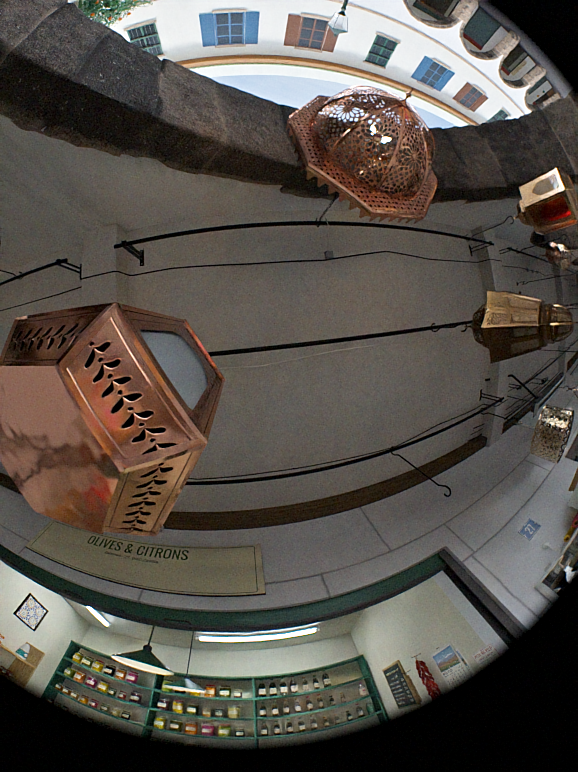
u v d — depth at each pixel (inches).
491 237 44.70
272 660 32.73
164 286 50.21
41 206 29.97
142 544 38.97
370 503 46.27
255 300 50.21
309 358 50.21
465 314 50.21
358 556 30.57
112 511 5.24
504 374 44.70
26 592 25.91
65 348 5.59
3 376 4.92
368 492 47.46
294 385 50.21
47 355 5.42
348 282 50.21
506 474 29.28
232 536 43.96
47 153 19.11
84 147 21.19
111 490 4.92
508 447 38.25
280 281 50.21
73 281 50.21
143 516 6.15
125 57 14.30
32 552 25.49
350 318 50.21
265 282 50.21
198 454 6.85
